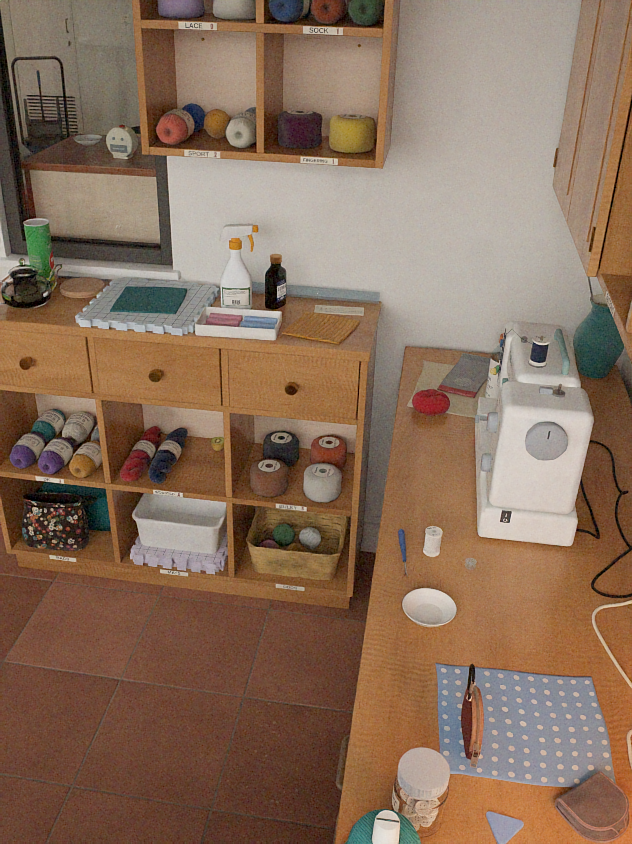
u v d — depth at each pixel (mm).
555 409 1411
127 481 2308
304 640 2351
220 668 2252
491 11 1879
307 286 2286
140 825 1843
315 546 2523
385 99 1784
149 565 2465
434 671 1274
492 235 2138
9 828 1825
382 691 1238
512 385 1480
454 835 1037
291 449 2390
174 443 2418
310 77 2004
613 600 1421
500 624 1365
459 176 2076
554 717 1201
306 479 2262
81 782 1933
